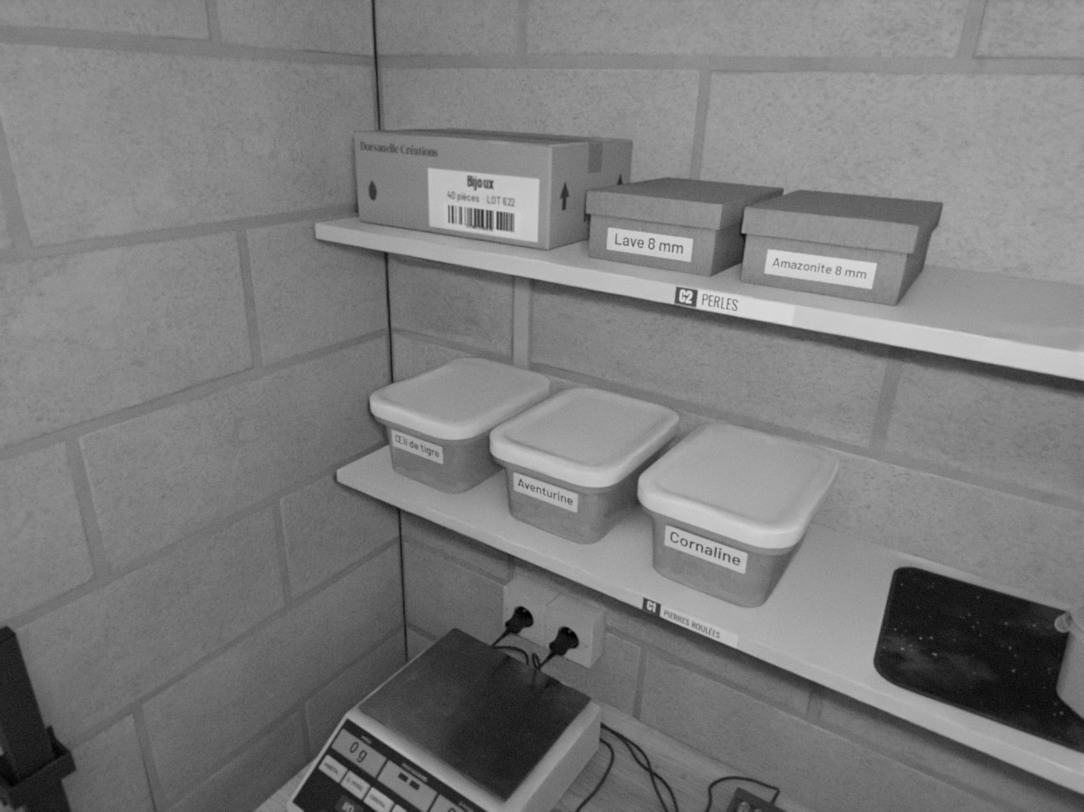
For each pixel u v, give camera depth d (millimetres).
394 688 1066
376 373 1206
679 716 1119
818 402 849
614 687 1177
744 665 1022
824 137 758
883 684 641
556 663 1236
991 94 670
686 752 1107
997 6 649
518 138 779
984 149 686
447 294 1113
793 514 694
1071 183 659
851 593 759
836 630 705
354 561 1273
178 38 816
